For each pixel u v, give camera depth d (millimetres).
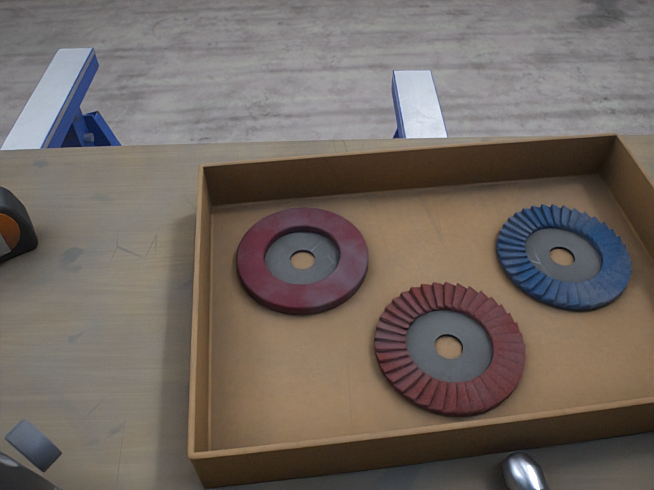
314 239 524
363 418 415
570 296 475
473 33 2383
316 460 368
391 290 490
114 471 393
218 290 490
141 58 2264
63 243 531
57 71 756
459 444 377
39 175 593
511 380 425
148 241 532
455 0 2578
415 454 381
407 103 703
